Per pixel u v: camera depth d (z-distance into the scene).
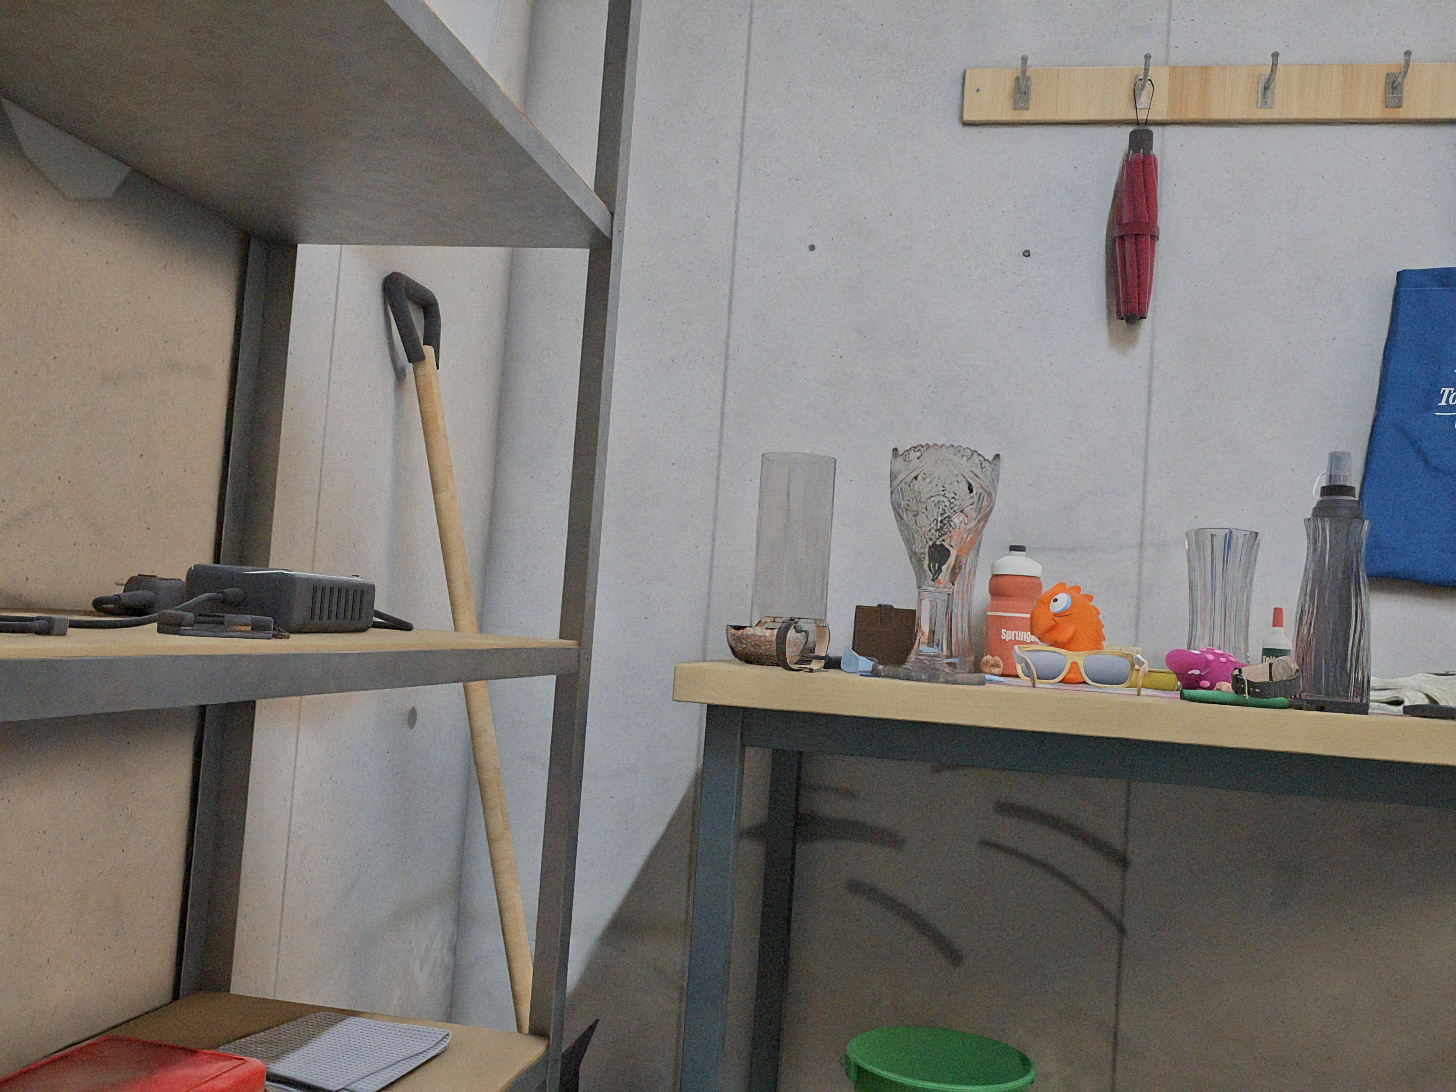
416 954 1.890
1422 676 1.584
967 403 1.944
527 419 2.073
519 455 2.071
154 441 1.236
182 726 1.306
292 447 1.479
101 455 1.164
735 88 2.046
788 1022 1.930
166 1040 1.180
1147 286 1.851
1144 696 1.420
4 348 1.044
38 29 0.878
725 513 2.002
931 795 1.914
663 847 1.984
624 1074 1.971
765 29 2.043
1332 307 1.857
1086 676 1.558
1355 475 1.835
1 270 1.036
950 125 1.978
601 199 1.319
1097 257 1.923
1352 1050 1.785
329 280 1.538
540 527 2.056
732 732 1.430
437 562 1.884
